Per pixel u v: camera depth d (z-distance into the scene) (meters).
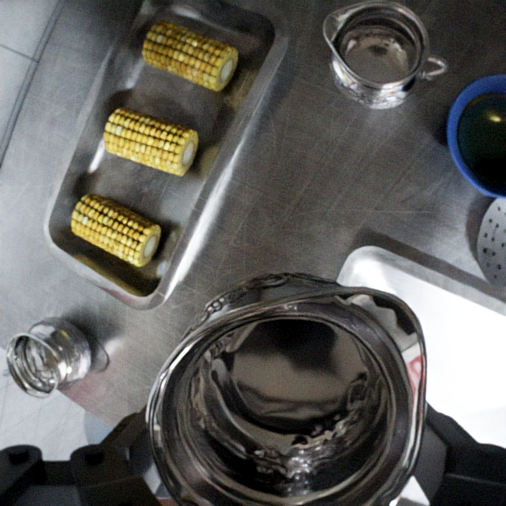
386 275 0.358
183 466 0.105
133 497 0.059
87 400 0.446
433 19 0.330
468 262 0.343
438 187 0.344
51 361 0.441
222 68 0.341
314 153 0.367
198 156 0.390
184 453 0.109
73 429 1.088
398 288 0.356
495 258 0.329
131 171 0.407
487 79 0.286
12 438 0.750
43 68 0.426
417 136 0.345
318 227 0.371
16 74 0.417
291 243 0.378
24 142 0.438
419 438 0.090
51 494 0.073
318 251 0.373
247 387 0.164
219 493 0.107
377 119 0.352
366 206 0.360
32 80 0.431
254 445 0.157
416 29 0.275
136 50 0.380
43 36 0.425
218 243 0.393
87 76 0.413
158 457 0.100
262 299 0.125
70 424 1.051
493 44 0.319
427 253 0.351
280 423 0.161
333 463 0.143
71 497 0.074
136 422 0.104
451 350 0.349
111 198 0.414
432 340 0.352
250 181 0.382
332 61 0.317
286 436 0.159
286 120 0.370
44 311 0.449
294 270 0.379
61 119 0.424
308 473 0.144
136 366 0.426
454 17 0.325
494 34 0.318
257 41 0.367
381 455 0.104
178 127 0.357
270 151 0.376
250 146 0.379
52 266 0.441
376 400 0.149
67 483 0.075
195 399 0.155
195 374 0.158
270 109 0.372
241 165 0.383
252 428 0.161
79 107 0.417
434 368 0.354
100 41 0.406
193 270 0.401
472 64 0.326
